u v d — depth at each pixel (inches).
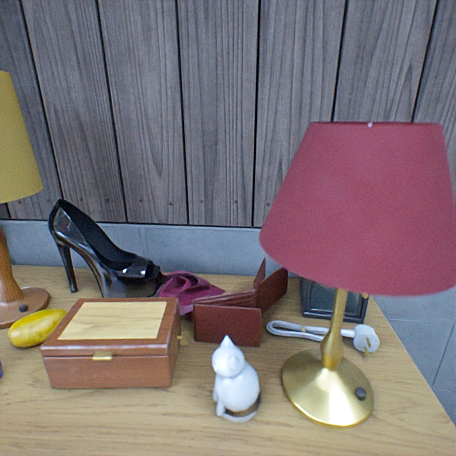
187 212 25.90
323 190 9.85
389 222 8.98
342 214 9.42
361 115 21.48
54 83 22.77
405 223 8.95
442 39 19.34
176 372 16.91
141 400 15.27
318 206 9.92
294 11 19.59
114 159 24.53
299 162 11.08
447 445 13.16
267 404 15.04
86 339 15.25
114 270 21.77
